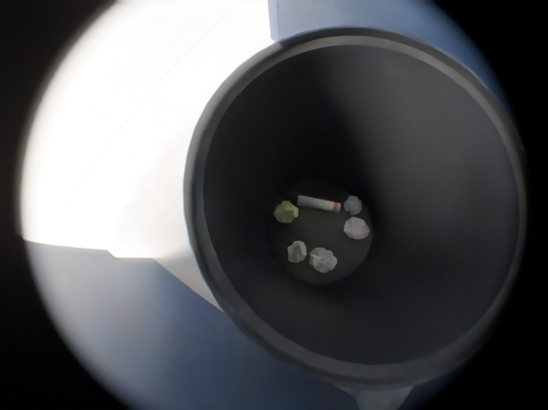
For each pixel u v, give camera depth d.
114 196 0.462
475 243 0.170
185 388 0.173
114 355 0.156
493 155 0.157
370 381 0.107
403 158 0.269
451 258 0.191
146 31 0.588
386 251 0.333
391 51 0.169
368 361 0.120
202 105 0.504
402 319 0.172
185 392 0.168
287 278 0.336
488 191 0.166
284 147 0.297
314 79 0.203
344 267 0.398
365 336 0.158
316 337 0.144
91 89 0.546
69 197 0.469
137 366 0.163
